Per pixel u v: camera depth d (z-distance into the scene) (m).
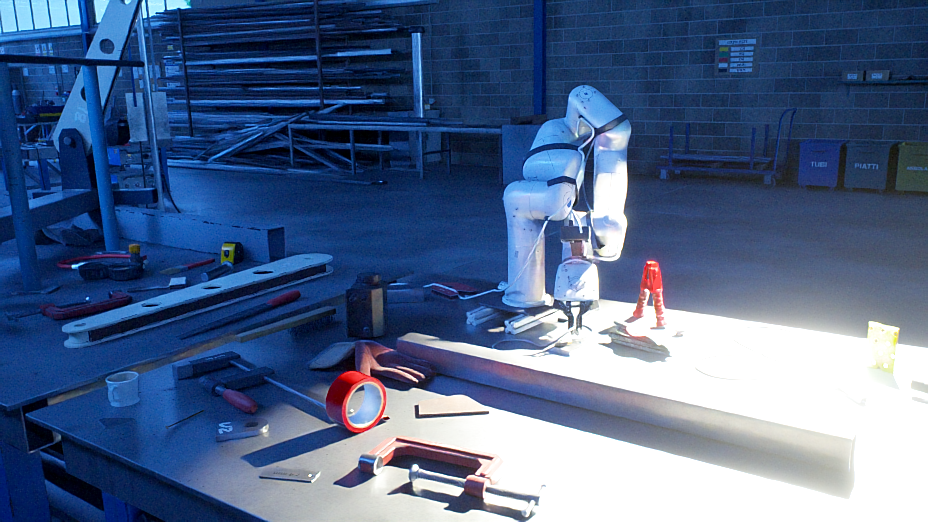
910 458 1.248
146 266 2.680
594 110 1.979
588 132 2.045
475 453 1.239
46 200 2.873
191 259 2.772
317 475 1.232
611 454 1.281
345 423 1.349
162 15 16.376
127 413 1.483
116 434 1.395
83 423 1.443
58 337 1.941
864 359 1.678
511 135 10.516
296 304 2.184
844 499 1.133
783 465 1.235
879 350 1.608
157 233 3.021
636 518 1.095
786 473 1.210
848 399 1.477
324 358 1.705
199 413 1.476
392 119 12.172
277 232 2.735
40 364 1.755
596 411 1.448
